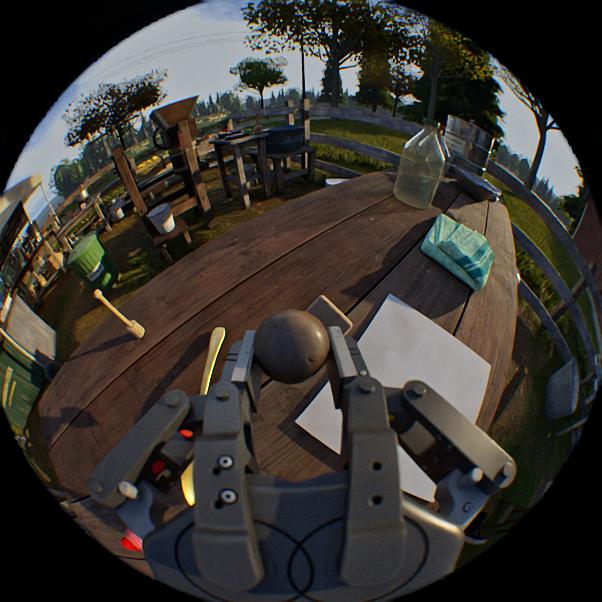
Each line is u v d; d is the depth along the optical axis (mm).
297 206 423
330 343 88
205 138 2483
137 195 1109
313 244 344
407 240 353
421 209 435
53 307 1371
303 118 1793
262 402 201
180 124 945
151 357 229
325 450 169
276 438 178
